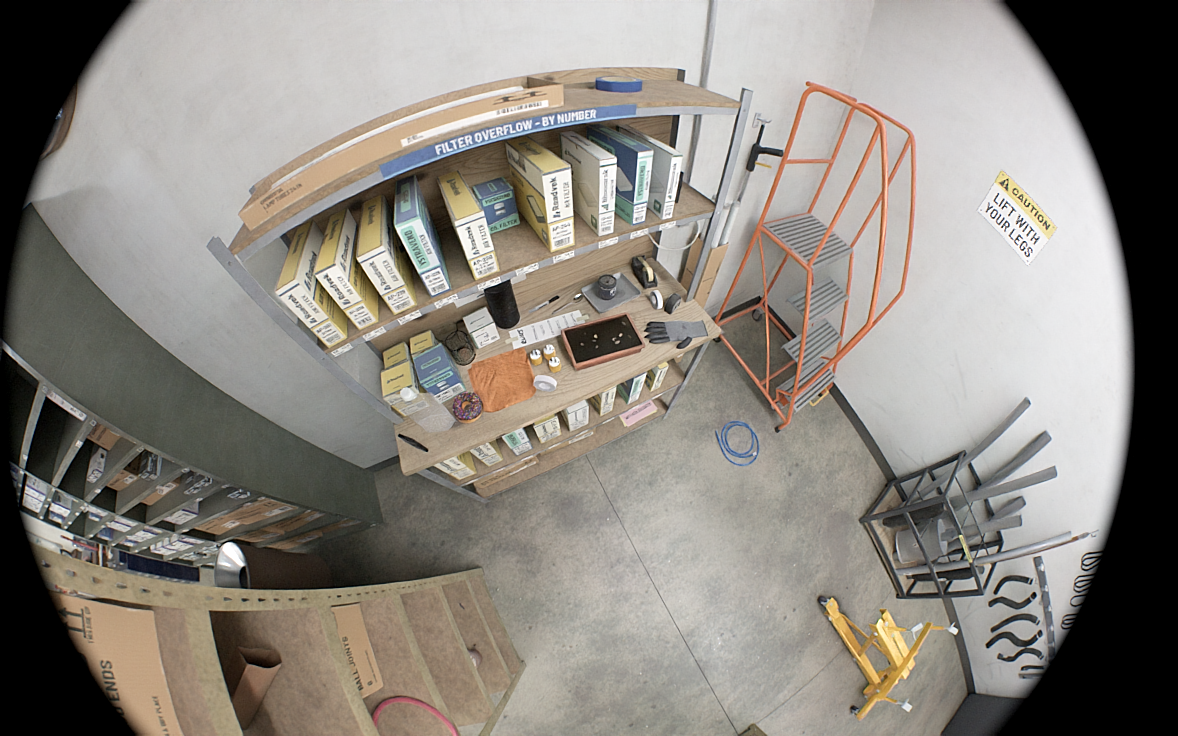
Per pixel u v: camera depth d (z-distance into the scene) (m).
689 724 0.903
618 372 1.037
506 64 0.532
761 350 2.092
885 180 0.634
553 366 1.017
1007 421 0.528
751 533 1.458
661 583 1.377
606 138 0.669
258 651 0.285
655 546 1.488
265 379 0.858
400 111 0.480
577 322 1.153
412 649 0.589
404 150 0.411
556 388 1.019
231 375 0.750
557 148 0.772
